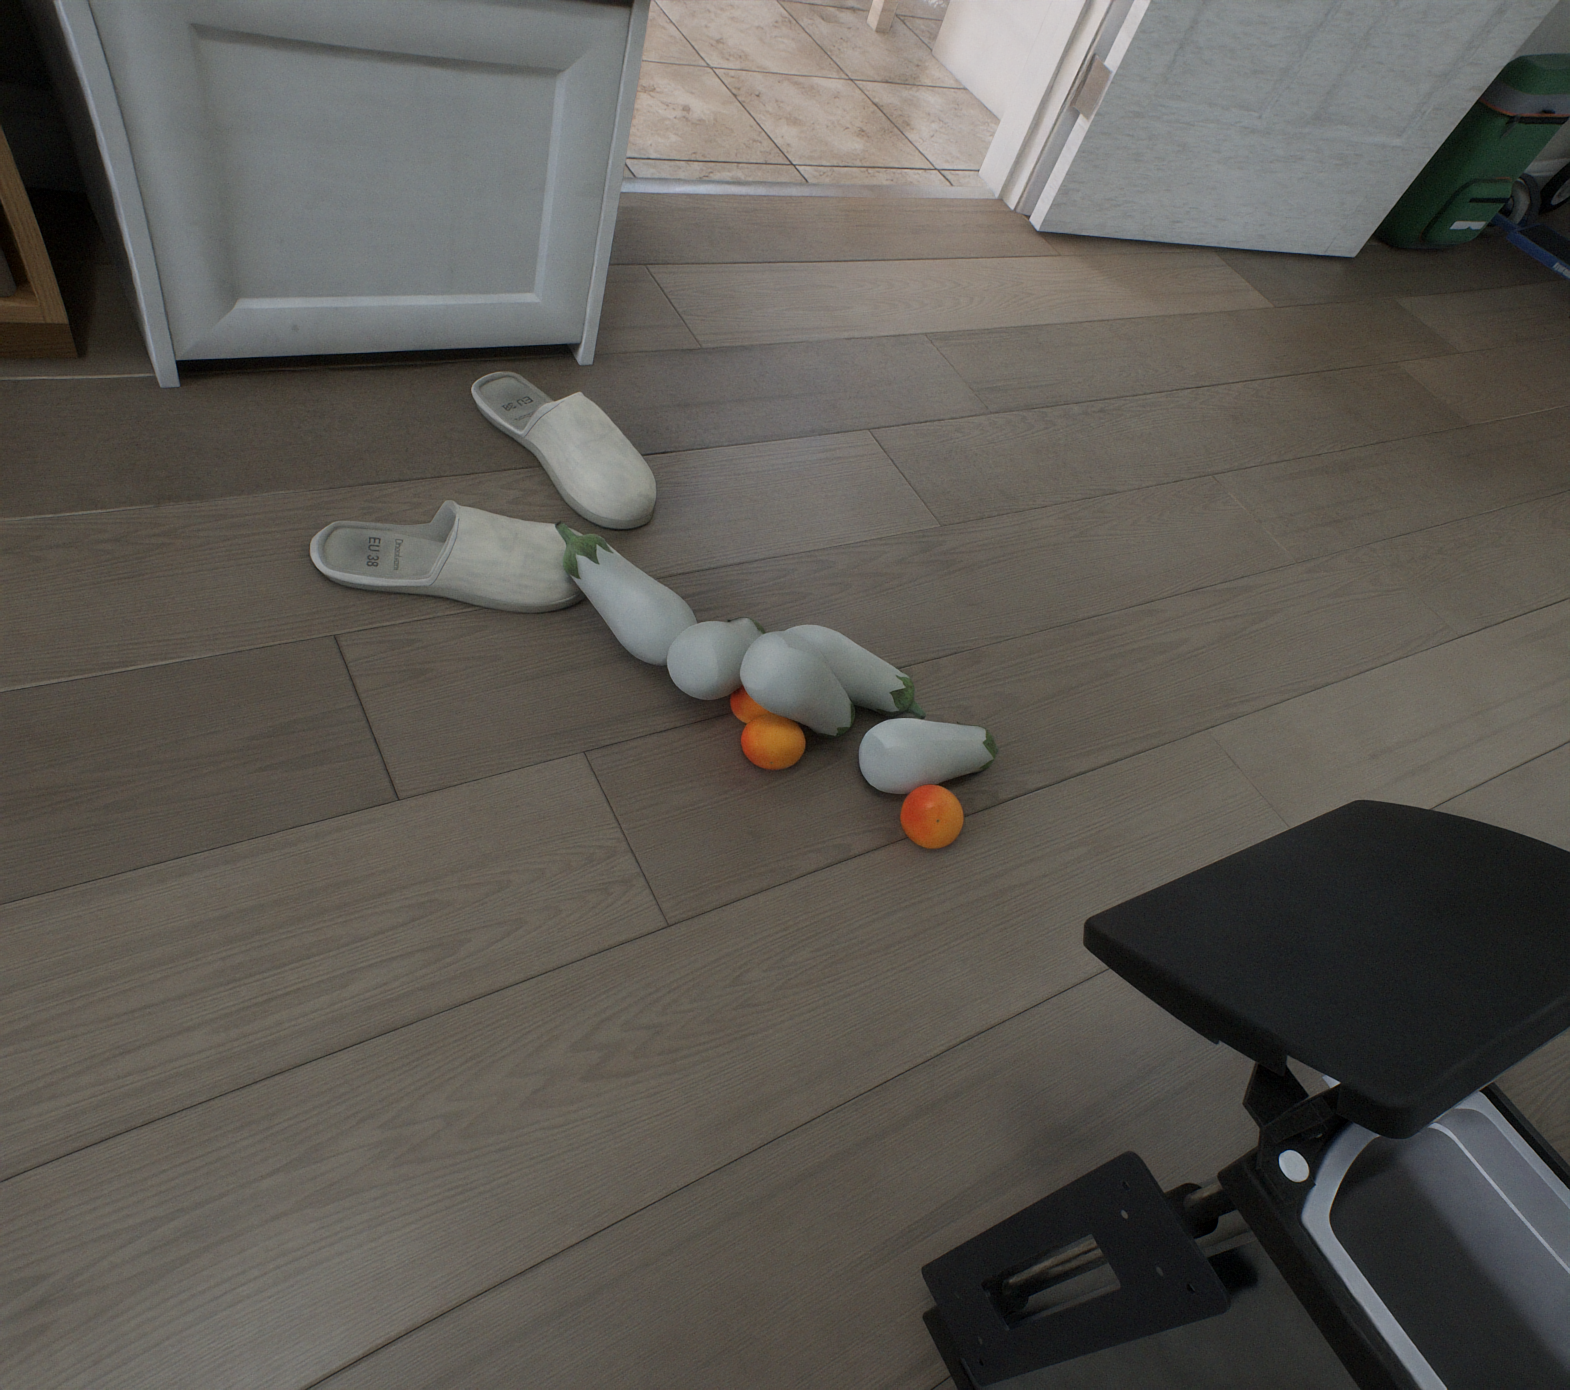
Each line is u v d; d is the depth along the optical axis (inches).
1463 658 59.57
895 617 48.32
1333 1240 18.75
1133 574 55.68
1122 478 61.15
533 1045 31.85
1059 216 77.19
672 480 49.66
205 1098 28.63
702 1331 28.59
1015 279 72.71
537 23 39.94
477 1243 28.33
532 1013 32.42
